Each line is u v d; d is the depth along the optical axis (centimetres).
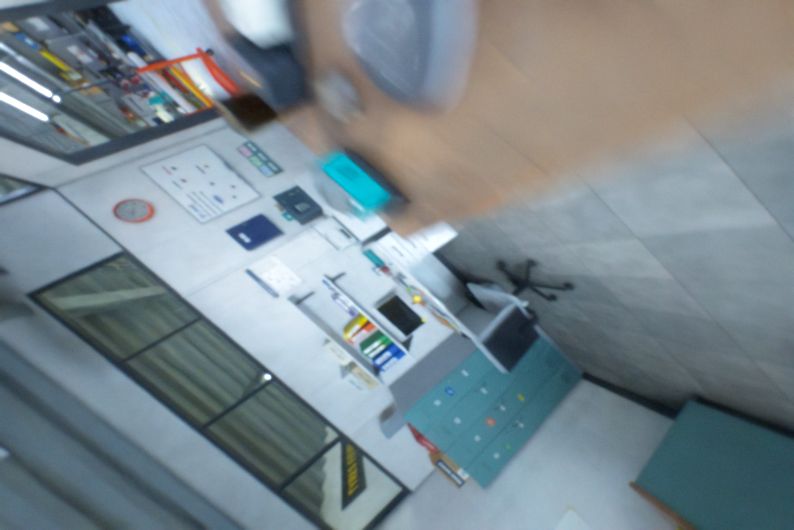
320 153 57.8
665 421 180.1
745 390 120.5
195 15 249.2
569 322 192.2
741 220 72.4
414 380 228.5
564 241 129.2
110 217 208.0
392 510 228.5
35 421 159.6
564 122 16.0
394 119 28.3
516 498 186.7
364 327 220.1
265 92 33.7
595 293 143.8
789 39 8.8
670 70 11.2
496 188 25.2
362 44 19.3
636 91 12.5
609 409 206.8
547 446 206.9
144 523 161.0
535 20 13.2
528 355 231.8
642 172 80.6
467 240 207.4
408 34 15.9
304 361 227.9
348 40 20.1
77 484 154.9
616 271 120.1
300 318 232.8
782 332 88.1
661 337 133.3
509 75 16.2
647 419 186.9
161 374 260.0
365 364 224.3
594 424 202.8
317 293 240.1
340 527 240.8
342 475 296.4
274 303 229.2
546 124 16.9
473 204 30.2
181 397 258.4
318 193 205.7
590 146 16.0
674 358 138.8
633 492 157.1
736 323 97.6
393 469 232.6
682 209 80.7
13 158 165.6
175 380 263.5
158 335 303.8
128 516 159.0
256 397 344.9
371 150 38.3
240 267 226.8
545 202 118.3
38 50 626.1
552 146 17.8
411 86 19.2
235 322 218.9
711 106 11.2
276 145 252.6
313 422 387.4
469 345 231.3
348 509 253.4
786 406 110.9
